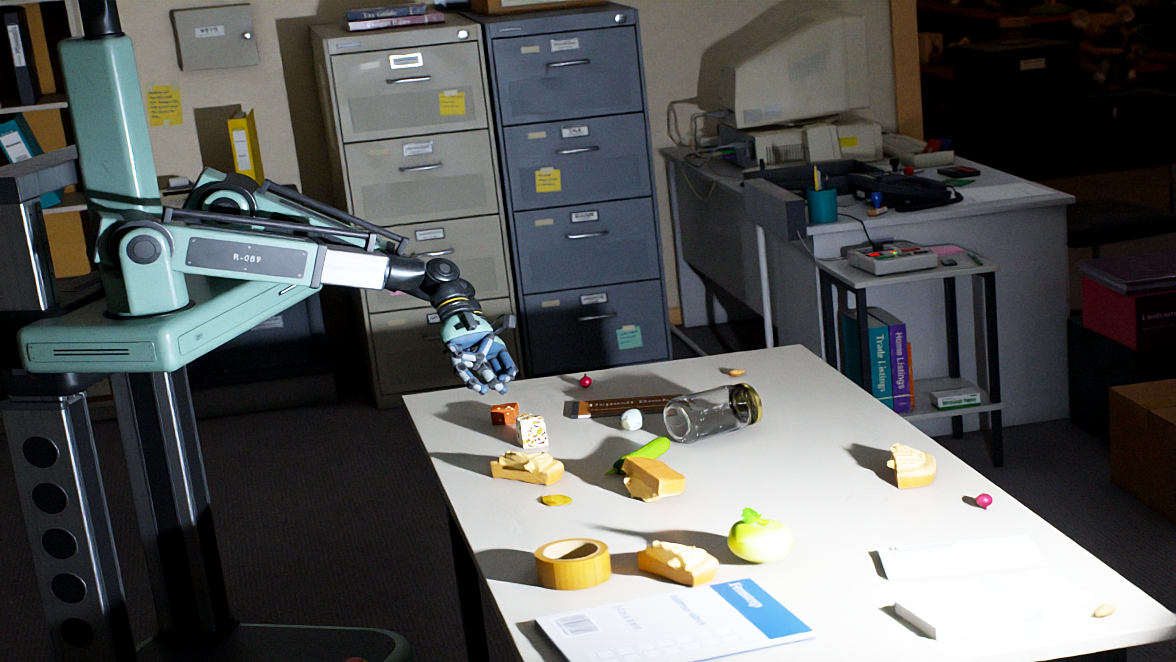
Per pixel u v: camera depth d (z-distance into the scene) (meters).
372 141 6.025
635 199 6.242
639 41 6.099
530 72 6.059
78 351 3.193
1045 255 5.428
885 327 5.070
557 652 2.557
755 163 6.126
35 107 6.085
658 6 6.721
